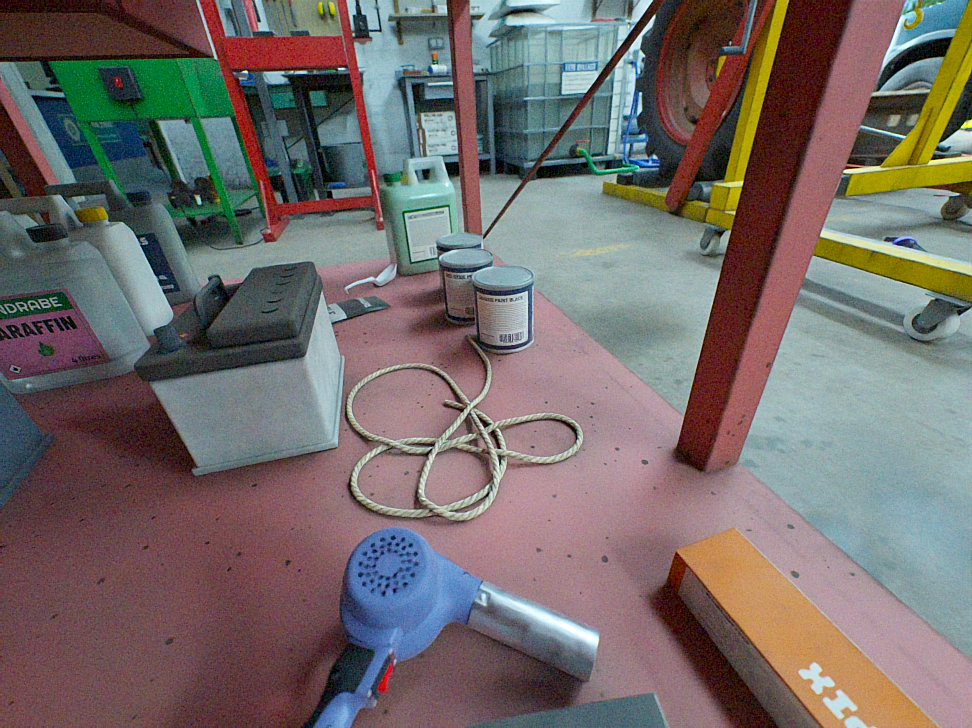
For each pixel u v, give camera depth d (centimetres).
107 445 58.5
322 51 214.2
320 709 26.3
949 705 29.4
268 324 45.8
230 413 49.5
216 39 205.8
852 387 93.6
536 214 262.3
